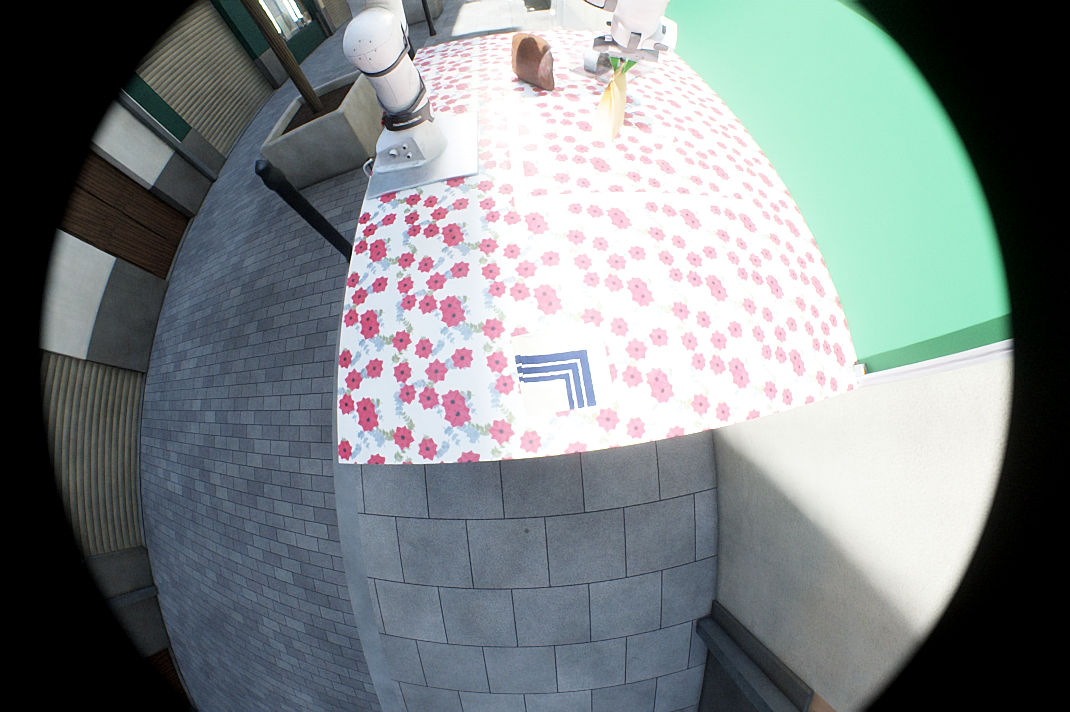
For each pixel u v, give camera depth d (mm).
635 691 921
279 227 1771
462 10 3018
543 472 1268
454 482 1274
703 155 601
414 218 581
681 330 489
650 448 1263
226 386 1466
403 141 542
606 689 942
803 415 679
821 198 462
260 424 1386
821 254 514
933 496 216
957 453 179
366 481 1289
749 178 580
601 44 361
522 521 1218
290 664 970
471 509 1241
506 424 468
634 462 1253
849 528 436
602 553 1158
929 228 203
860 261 397
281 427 1375
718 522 1144
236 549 1183
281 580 1142
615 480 1239
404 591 1142
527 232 553
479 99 697
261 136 2340
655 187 572
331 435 1352
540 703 937
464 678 998
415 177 603
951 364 191
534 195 576
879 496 365
